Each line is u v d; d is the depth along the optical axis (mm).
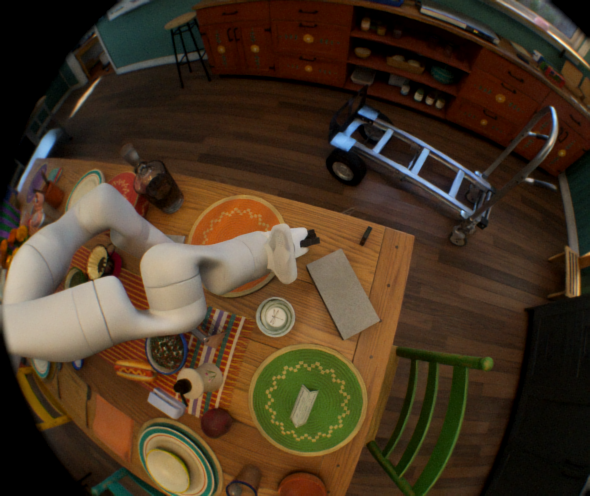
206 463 468
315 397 556
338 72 1599
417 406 1248
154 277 218
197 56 1930
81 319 143
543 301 1465
